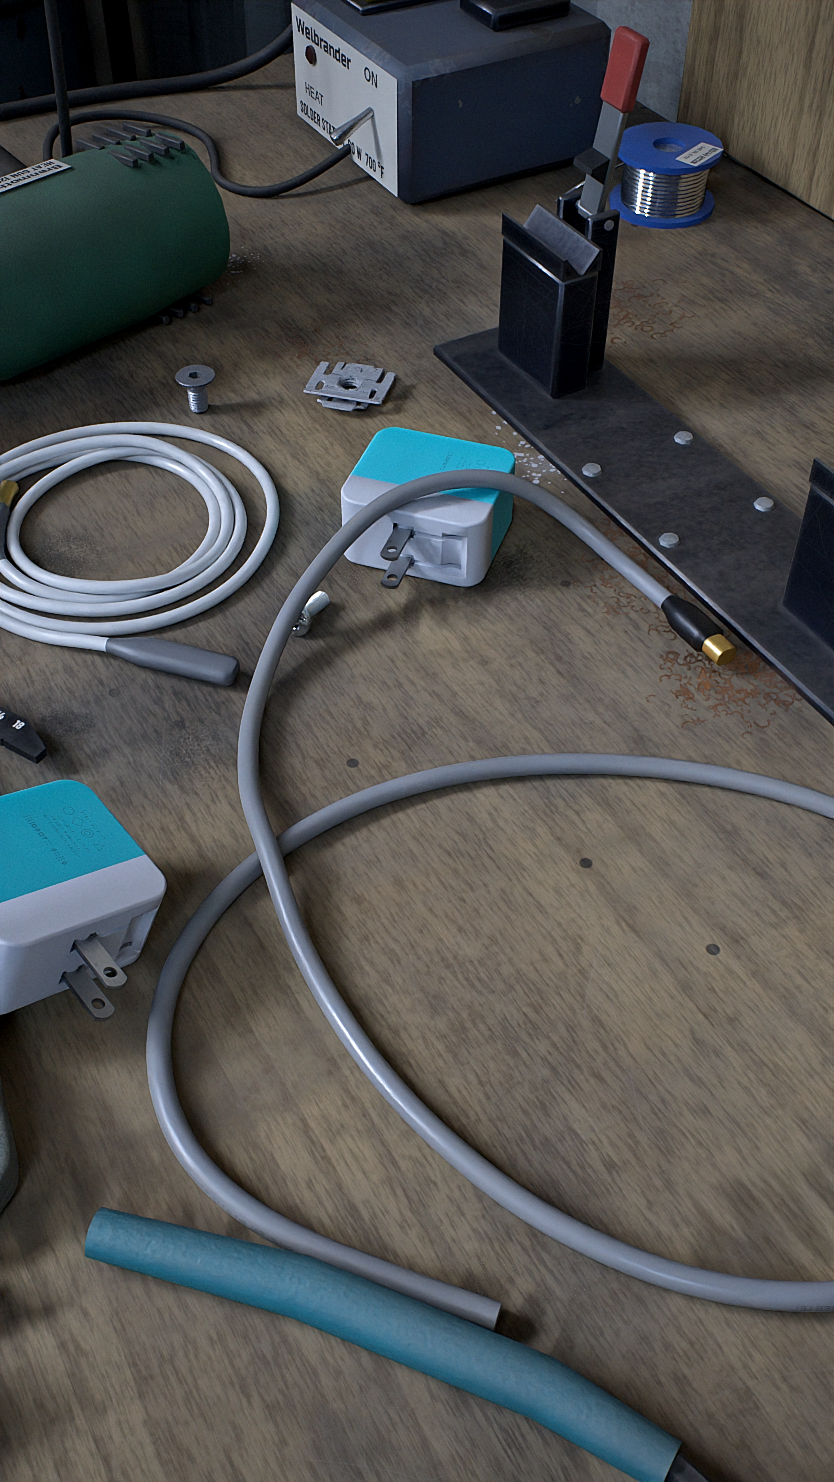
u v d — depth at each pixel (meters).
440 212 0.720
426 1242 0.351
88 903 0.378
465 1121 0.373
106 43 1.603
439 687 0.485
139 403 0.602
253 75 0.836
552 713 0.476
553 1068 0.384
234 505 0.546
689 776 0.451
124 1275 0.345
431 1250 0.349
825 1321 0.338
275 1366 0.330
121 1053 0.387
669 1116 0.374
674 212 0.708
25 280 0.570
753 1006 0.398
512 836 0.440
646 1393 0.326
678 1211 0.356
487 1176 0.355
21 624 0.499
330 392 0.597
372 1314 0.325
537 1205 0.349
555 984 0.402
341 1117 0.374
